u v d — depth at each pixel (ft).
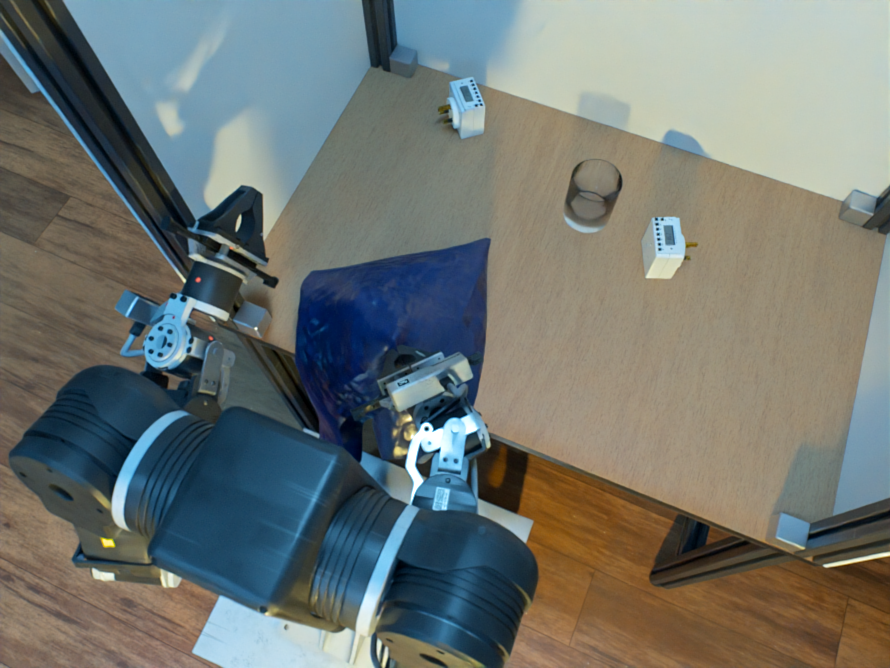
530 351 3.510
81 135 2.238
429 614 1.574
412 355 2.969
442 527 1.649
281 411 5.883
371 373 3.180
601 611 5.270
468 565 1.579
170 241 2.779
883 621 5.253
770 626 5.234
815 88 3.335
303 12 3.289
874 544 2.659
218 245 2.514
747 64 3.367
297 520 1.544
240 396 5.934
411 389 2.446
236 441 1.615
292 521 1.543
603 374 3.463
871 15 2.933
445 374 2.473
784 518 3.072
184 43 2.575
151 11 2.359
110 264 6.437
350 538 1.603
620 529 5.511
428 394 2.473
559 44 3.708
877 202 3.729
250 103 3.141
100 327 6.183
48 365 6.037
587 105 4.009
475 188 3.902
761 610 5.279
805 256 3.739
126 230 6.583
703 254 3.740
